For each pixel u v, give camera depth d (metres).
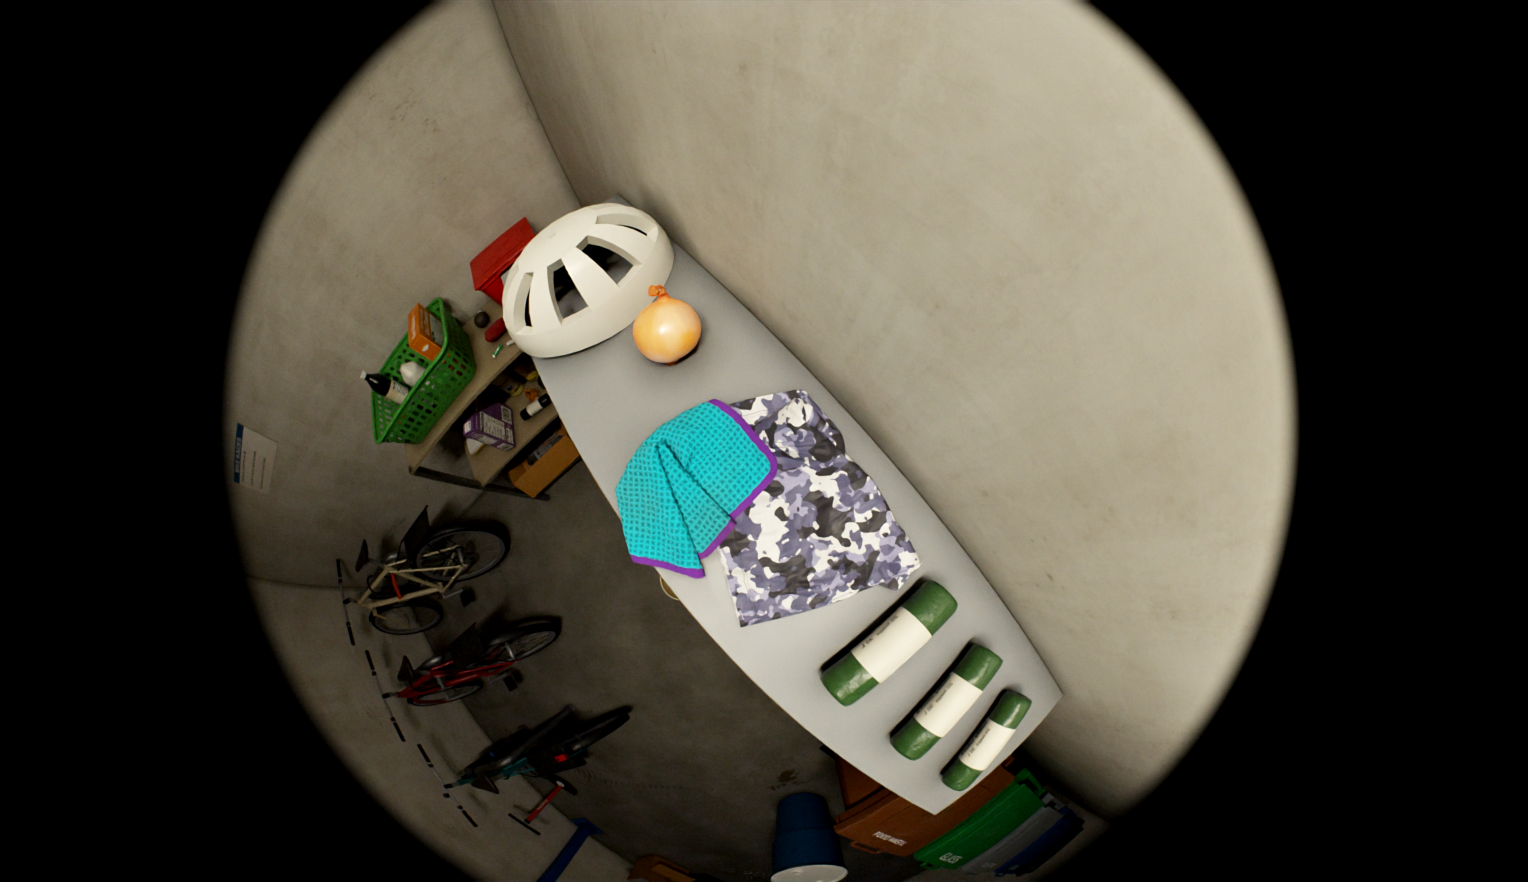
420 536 0.959
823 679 0.264
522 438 1.221
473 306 0.916
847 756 0.253
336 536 0.688
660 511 0.325
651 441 0.354
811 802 1.066
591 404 0.379
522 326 0.346
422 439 0.779
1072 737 0.242
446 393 0.773
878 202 0.148
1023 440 0.167
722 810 1.122
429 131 0.299
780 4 0.066
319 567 0.542
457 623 1.454
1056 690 0.246
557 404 0.380
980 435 0.203
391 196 0.347
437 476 0.889
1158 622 0.078
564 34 0.154
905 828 0.426
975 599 0.306
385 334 0.632
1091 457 0.120
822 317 0.286
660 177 0.327
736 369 0.388
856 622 0.307
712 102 0.166
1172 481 0.068
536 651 1.423
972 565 0.318
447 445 1.248
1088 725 0.182
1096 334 0.088
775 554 0.328
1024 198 0.081
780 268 0.283
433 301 0.718
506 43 0.230
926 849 0.365
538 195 0.790
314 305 0.271
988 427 0.191
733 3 0.074
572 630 1.514
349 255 0.326
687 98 0.177
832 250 0.210
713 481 0.340
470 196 0.594
